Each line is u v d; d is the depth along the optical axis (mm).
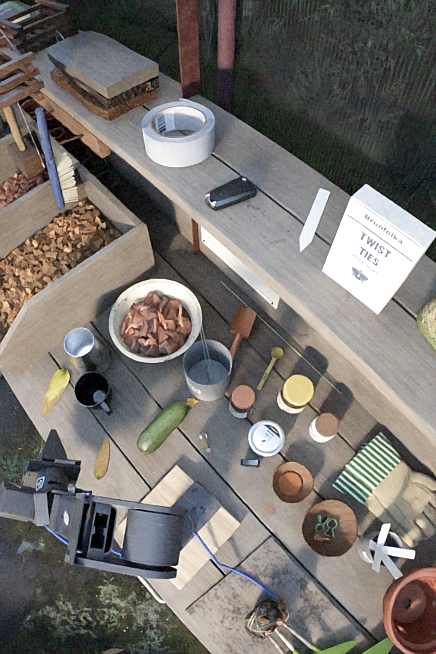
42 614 1350
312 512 768
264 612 636
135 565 391
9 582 1399
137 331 905
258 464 798
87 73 575
